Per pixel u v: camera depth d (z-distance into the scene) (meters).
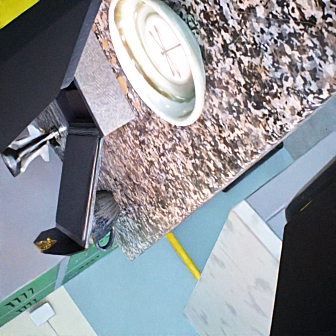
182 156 0.424
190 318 0.731
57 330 1.455
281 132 0.294
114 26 0.347
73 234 0.481
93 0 0.056
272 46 0.259
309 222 0.063
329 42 0.223
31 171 0.828
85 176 0.466
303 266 0.059
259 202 0.435
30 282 0.791
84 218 0.458
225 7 0.272
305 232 0.063
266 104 0.291
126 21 0.344
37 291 1.039
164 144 0.442
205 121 0.361
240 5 0.261
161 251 1.602
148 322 1.525
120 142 0.533
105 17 0.403
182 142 0.410
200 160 0.401
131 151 0.520
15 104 0.053
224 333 0.635
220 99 0.329
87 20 0.059
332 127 1.546
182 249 1.562
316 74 0.243
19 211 0.804
